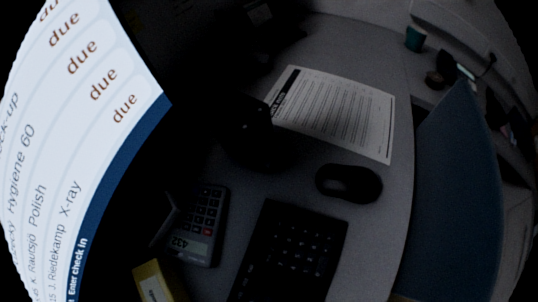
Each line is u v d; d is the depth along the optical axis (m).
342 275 0.235
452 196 0.190
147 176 0.358
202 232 0.276
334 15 0.629
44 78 0.054
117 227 0.309
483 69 0.357
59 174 0.102
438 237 0.194
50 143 0.085
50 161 0.088
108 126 0.154
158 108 0.215
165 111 0.229
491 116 0.262
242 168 0.337
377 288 0.213
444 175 0.224
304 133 0.354
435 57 0.460
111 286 0.243
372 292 0.212
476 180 0.142
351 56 0.460
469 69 0.432
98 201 0.162
